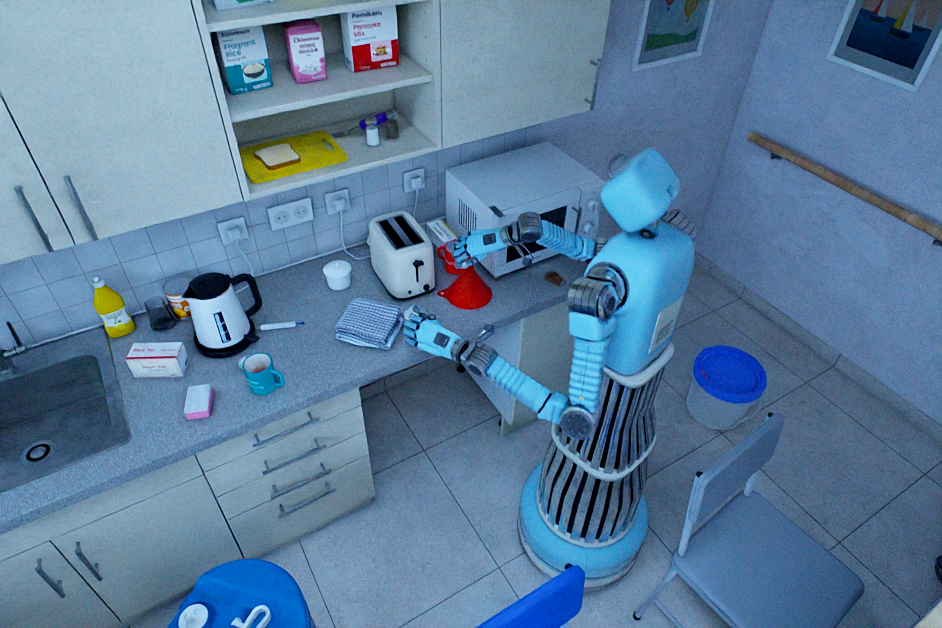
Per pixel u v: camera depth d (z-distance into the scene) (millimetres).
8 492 1535
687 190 3318
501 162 2293
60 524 1626
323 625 2144
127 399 1762
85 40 1263
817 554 1908
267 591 1578
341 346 1941
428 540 2385
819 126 2800
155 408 1741
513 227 1816
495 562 2328
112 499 1670
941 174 2441
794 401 2957
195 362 1874
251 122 1833
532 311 2123
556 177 2224
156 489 1734
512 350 2354
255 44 1562
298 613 1559
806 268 3099
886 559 2381
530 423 2804
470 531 2418
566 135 2600
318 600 2206
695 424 2838
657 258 1430
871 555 2391
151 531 1822
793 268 3164
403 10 1768
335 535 2390
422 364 2969
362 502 2452
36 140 1319
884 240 2719
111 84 1332
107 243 1841
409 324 1716
